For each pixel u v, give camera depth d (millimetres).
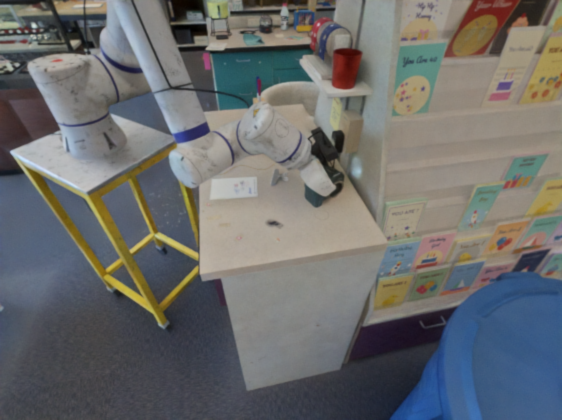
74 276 1775
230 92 2449
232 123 765
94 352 1453
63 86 866
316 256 755
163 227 2077
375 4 738
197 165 671
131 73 955
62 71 844
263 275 762
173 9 5048
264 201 899
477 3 689
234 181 970
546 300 731
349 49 793
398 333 1243
